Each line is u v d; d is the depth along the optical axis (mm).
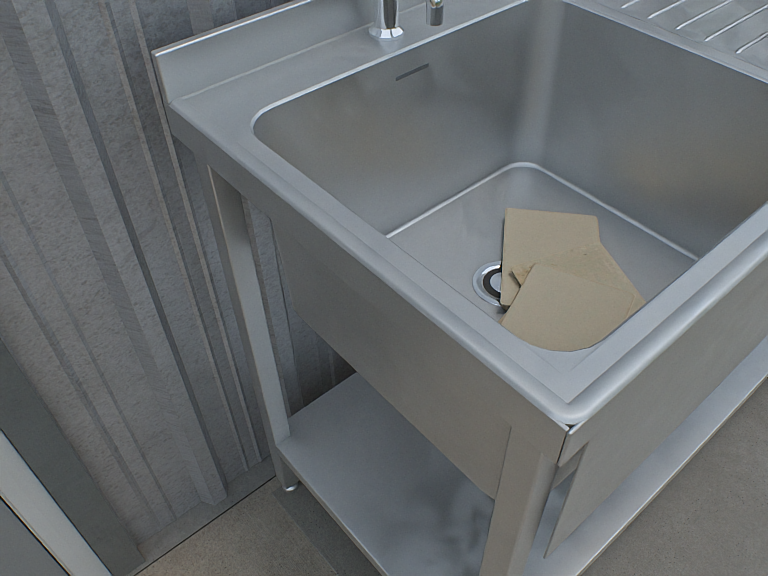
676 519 1361
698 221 971
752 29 917
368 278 601
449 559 1115
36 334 922
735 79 838
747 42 890
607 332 856
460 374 555
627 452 690
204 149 766
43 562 1165
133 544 1267
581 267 944
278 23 829
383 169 964
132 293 962
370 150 927
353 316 777
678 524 1354
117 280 941
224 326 1164
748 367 1376
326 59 856
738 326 724
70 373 995
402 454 1253
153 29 799
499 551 699
